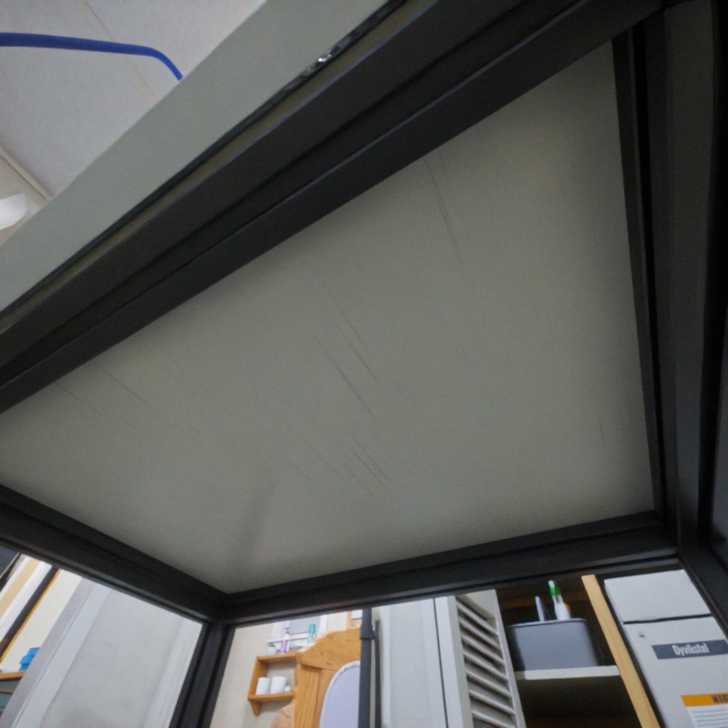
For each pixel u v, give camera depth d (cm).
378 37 19.4
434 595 57.4
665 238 21.2
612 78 20.2
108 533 58.7
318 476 46.0
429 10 15.2
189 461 45.0
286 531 55.9
